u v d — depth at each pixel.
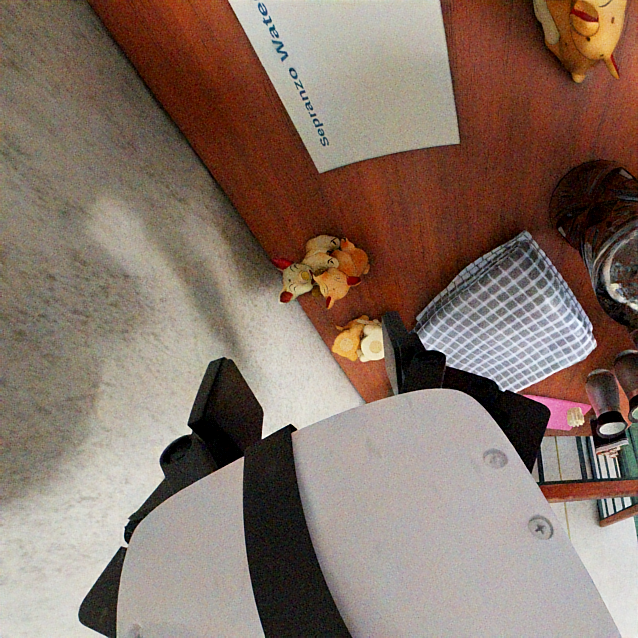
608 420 0.335
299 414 0.156
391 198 0.069
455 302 0.149
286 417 0.137
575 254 0.165
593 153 0.068
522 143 0.058
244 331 0.065
